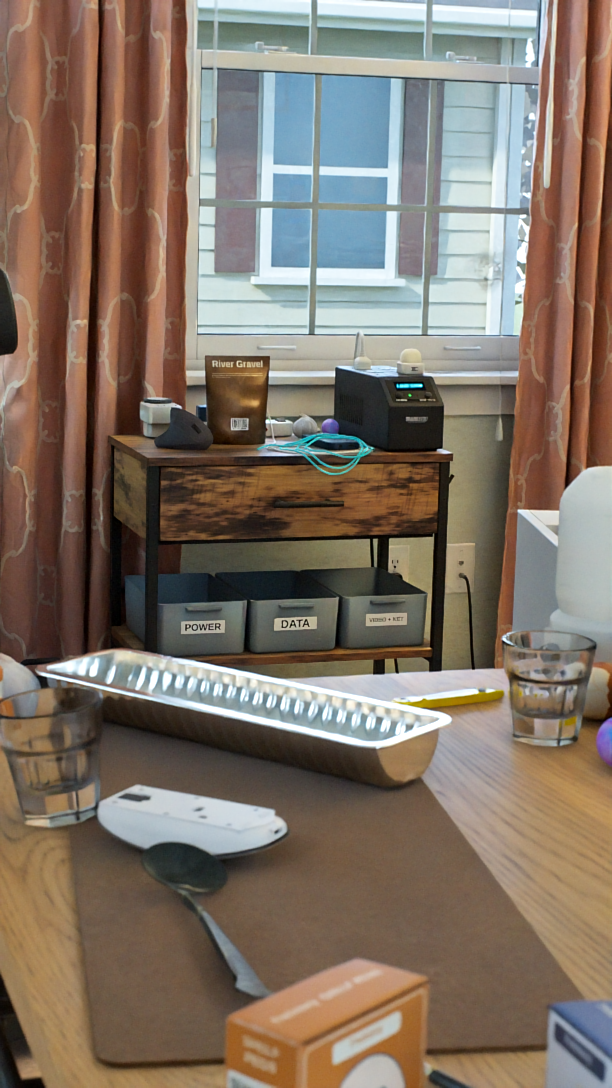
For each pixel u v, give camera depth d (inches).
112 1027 32.96
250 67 159.56
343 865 41.43
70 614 153.17
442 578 144.98
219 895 39.42
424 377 144.81
